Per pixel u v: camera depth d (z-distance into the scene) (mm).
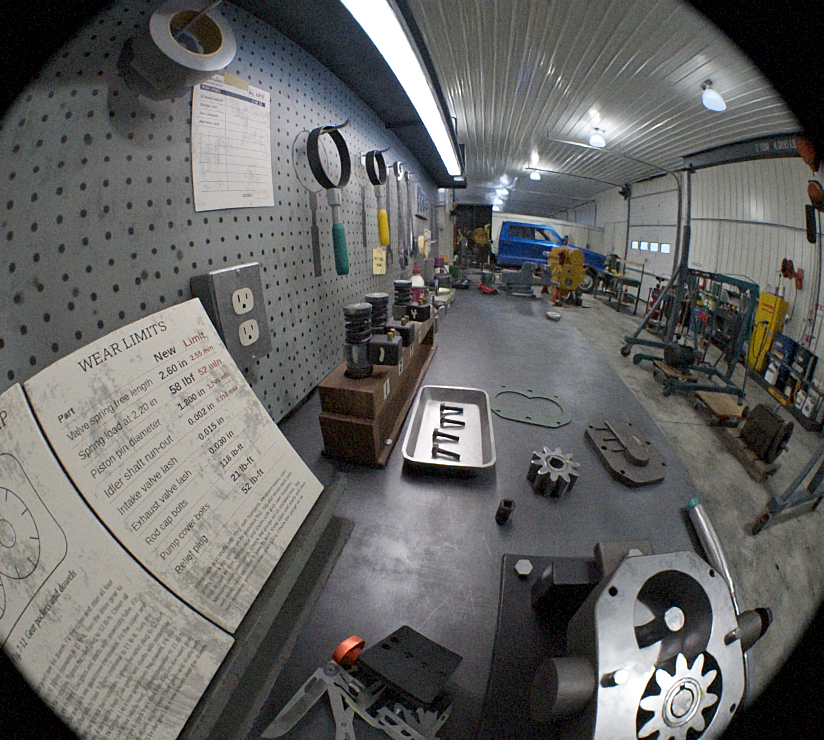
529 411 497
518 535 279
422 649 148
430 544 279
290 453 283
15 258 55
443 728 106
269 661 151
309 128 370
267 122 276
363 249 701
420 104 491
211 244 268
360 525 304
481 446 418
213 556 169
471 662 160
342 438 378
